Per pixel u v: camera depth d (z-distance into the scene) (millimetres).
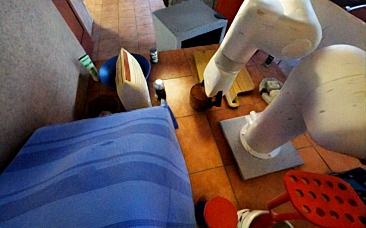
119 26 2742
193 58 725
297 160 454
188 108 575
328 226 171
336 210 182
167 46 1317
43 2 475
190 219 257
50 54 452
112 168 209
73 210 172
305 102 242
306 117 239
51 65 446
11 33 347
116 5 3148
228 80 379
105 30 2676
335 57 227
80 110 550
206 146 497
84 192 186
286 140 361
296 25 253
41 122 373
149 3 3193
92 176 203
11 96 316
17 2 382
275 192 426
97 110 553
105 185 190
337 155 480
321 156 478
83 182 197
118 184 188
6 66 319
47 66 430
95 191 186
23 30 379
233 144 481
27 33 389
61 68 489
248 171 438
